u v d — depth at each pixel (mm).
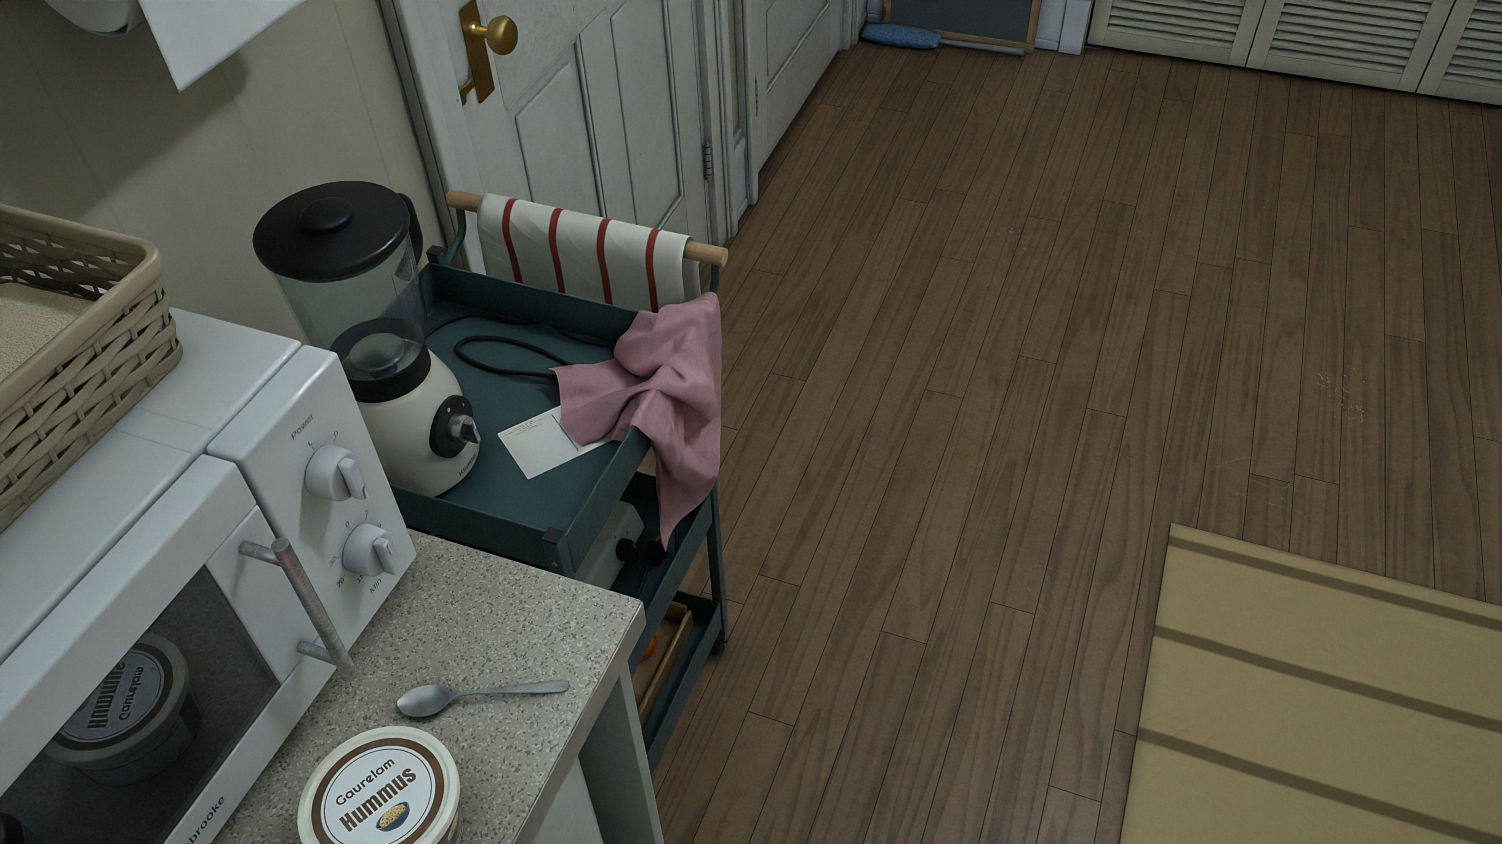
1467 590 2045
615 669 953
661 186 2407
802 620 2035
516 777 867
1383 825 1745
